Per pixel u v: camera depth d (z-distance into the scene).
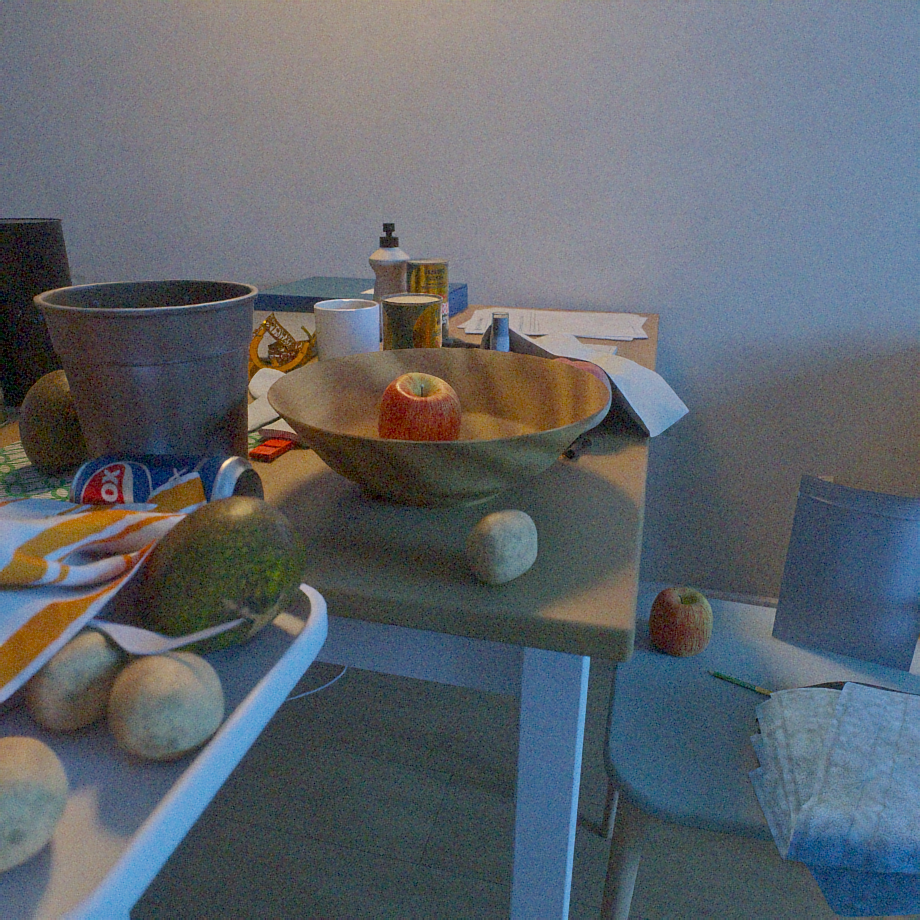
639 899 1.087
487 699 1.497
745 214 1.339
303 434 0.544
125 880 0.258
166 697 0.308
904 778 0.626
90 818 0.295
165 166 1.595
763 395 1.440
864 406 1.400
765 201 1.323
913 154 1.242
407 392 0.641
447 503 0.585
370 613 0.482
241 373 0.593
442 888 1.102
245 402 0.611
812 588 0.877
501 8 1.325
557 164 1.391
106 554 0.437
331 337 0.913
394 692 1.516
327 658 0.559
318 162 1.507
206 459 0.507
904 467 1.419
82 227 1.700
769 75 1.256
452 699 1.497
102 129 1.603
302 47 1.436
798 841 0.610
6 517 0.450
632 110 1.327
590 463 0.689
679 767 0.723
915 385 1.364
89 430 0.566
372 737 1.395
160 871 1.126
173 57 1.508
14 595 0.344
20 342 0.797
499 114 1.387
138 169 1.614
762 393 1.439
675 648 0.875
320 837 1.185
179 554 0.367
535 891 0.569
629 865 0.731
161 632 0.364
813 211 1.309
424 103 1.414
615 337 1.201
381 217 1.512
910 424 1.390
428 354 0.744
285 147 1.513
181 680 0.317
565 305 1.478
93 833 0.288
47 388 0.632
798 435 1.449
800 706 0.725
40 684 0.321
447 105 1.405
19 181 1.701
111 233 1.686
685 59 1.279
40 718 0.323
